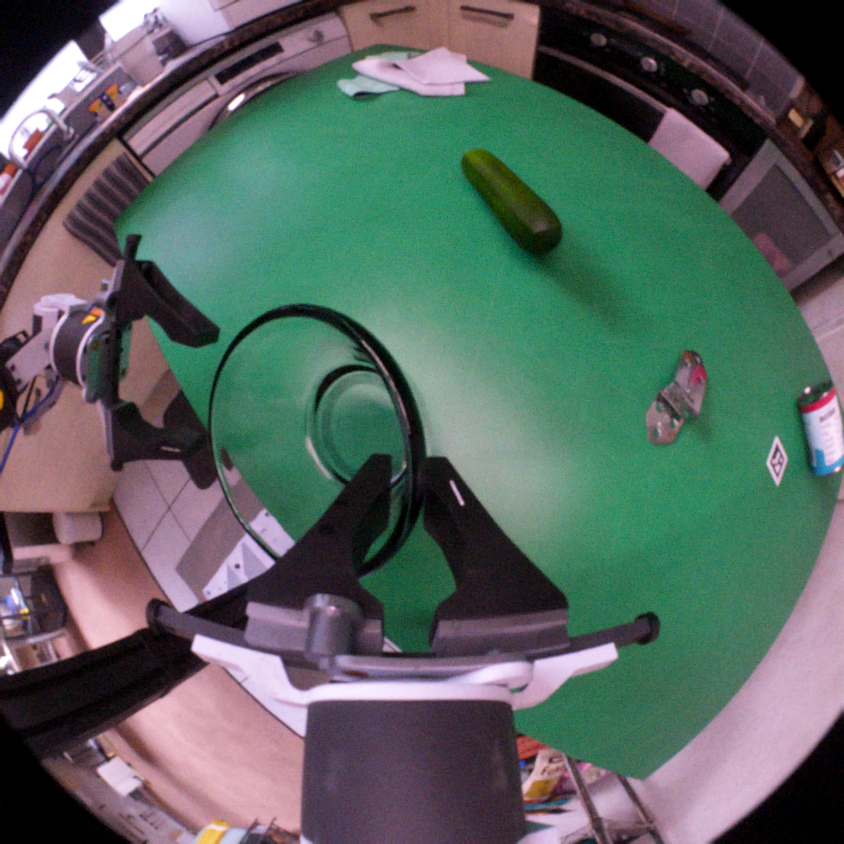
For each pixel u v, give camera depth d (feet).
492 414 0.863
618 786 1.199
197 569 1.680
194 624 0.251
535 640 0.269
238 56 1.035
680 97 0.954
